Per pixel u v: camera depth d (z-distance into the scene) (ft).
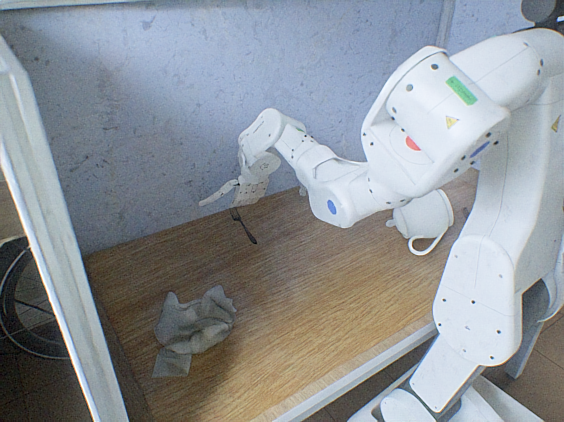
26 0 2.750
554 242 2.586
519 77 1.773
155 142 3.734
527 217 2.297
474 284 2.487
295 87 4.309
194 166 4.056
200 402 2.616
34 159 1.211
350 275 3.612
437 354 3.152
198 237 4.054
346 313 3.245
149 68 3.435
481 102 1.705
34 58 2.974
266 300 3.356
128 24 3.211
